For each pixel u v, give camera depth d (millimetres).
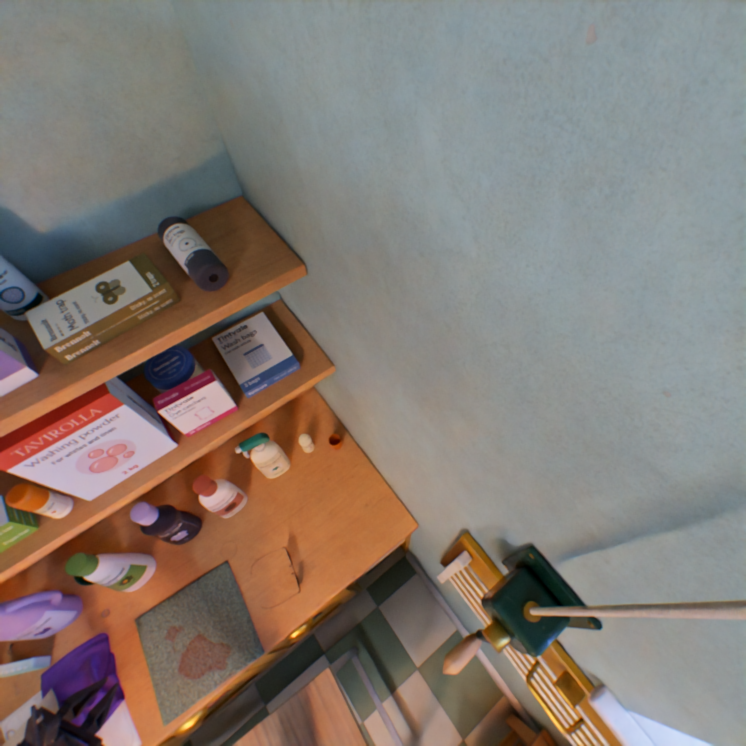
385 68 281
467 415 489
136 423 739
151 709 1000
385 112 307
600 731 713
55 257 680
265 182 646
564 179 215
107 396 657
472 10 207
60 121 568
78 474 733
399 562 1988
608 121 182
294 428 1389
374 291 519
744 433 209
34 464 657
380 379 715
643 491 299
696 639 346
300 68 373
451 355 438
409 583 1940
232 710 1697
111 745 964
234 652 1056
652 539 321
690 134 160
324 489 1280
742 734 367
